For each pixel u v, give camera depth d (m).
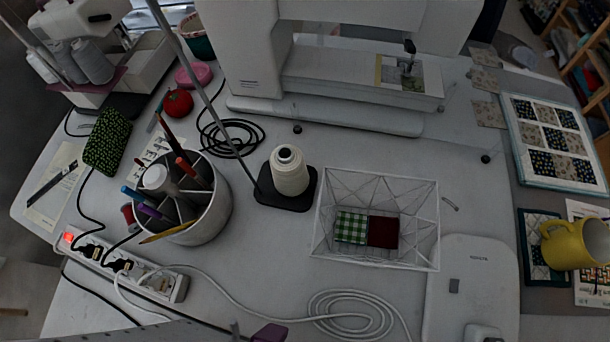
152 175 0.320
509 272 0.326
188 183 0.398
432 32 0.317
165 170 0.327
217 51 0.432
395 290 0.358
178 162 0.321
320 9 0.329
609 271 0.299
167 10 1.159
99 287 0.389
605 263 0.234
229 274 0.392
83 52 0.398
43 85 0.793
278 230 0.422
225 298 0.374
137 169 0.508
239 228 0.429
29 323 0.961
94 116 0.611
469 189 0.423
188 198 0.402
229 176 0.480
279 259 0.399
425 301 0.335
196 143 0.526
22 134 0.752
